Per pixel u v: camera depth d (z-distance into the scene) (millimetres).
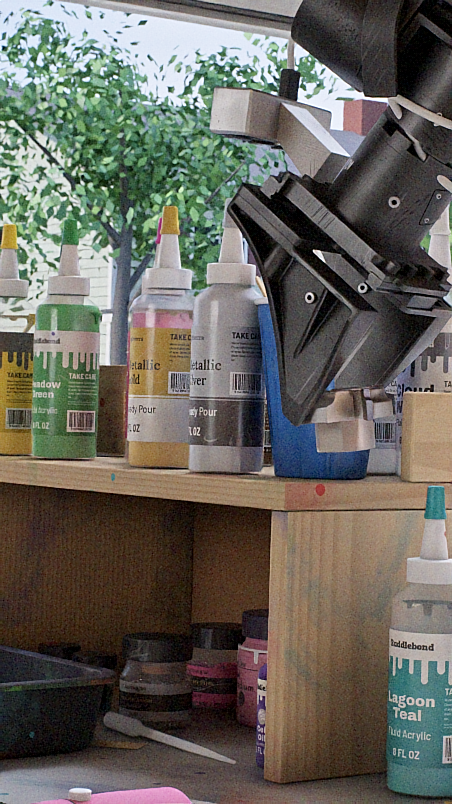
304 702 1260
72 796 963
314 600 1264
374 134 1041
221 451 1353
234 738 1416
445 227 1375
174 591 1687
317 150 1072
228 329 1352
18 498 1596
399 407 1372
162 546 1679
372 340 1100
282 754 1251
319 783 1258
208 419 1355
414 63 1061
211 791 1222
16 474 1519
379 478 1365
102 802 966
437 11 1038
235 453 1353
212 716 1511
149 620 1673
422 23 1026
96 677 1334
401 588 1307
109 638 1649
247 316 1356
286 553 1251
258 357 1361
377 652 1295
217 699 1535
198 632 1544
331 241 1061
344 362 1041
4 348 1615
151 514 1672
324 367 1035
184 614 1694
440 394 1325
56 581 1618
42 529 1610
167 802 988
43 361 1559
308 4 1039
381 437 1416
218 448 1353
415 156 1028
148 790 995
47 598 1613
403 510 1307
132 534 1661
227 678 1535
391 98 1025
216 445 1352
